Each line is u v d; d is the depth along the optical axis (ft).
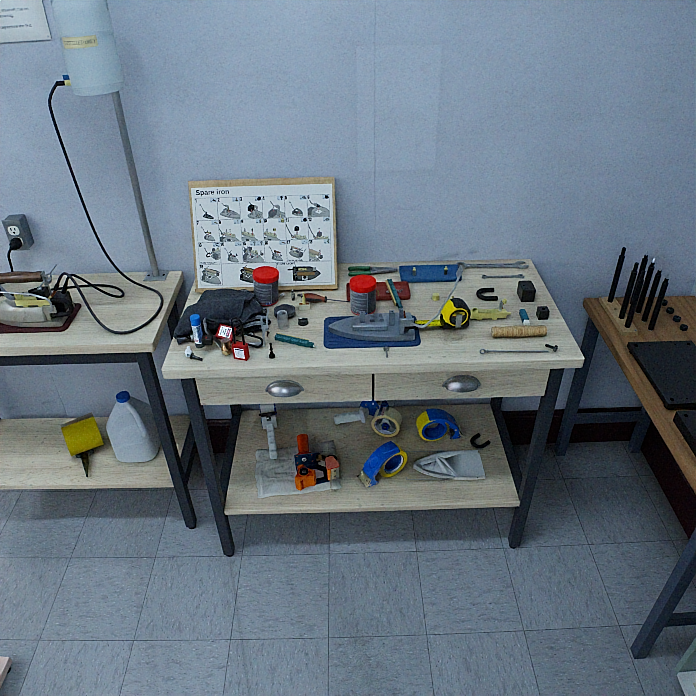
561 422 7.767
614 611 6.185
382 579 6.573
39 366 7.296
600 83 5.462
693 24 5.158
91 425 6.854
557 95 5.525
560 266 6.607
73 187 5.963
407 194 6.086
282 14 5.088
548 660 5.795
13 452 7.081
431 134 5.729
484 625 6.112
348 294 5.986
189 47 5.226
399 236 6.362
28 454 7.052
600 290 6.800
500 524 7.126
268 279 5.659
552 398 5.478
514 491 6.488
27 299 5.474
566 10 5.095
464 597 6.374
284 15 5.093
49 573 6.672
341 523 7.190
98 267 6.506
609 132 5.734
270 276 5.685
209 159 5.831
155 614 6.270
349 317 5.651
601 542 6.878
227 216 5.913
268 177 5.953
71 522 7.246
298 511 6.377
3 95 5.413
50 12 5.019
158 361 7.283
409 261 6.532
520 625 6.100
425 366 5.103
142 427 6.601
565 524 7.098
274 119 5.618
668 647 5.846
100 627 6.151
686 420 4.930
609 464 7.841
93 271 6.534
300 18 5.110
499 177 5.993
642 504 7.299
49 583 6.569
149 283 6.264
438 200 6.129
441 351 5.217
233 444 7.144
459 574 6.600
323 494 6.513
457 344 5.295
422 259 6.529
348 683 5.670
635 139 5.776
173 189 6.004
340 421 7.313
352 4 5.052
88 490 7.653
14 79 5.334
